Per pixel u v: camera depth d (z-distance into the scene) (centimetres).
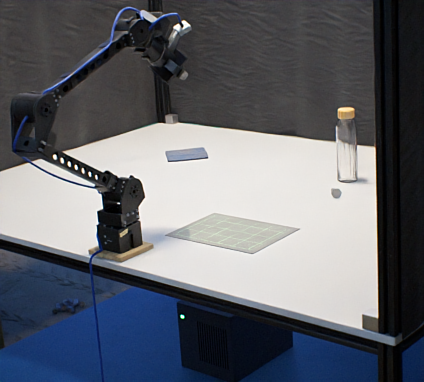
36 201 307.0
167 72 260.2
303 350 338.7
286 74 361.6
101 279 478.3
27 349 353.9
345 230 262.0
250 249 252.1
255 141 363.4
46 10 352.8
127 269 246.5
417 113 189.1
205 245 257.9
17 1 341.9
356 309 212.3
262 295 223.2
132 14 385.9
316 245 252.4
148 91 399.6
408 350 333.5
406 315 196.6
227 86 381.2
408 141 187.5
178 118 402.1
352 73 341.7
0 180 333.9
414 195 192.4
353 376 318.3
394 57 181.7
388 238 192.2
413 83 186.0
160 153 355.4
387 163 187.8
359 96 342.6
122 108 387.8
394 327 197.0
